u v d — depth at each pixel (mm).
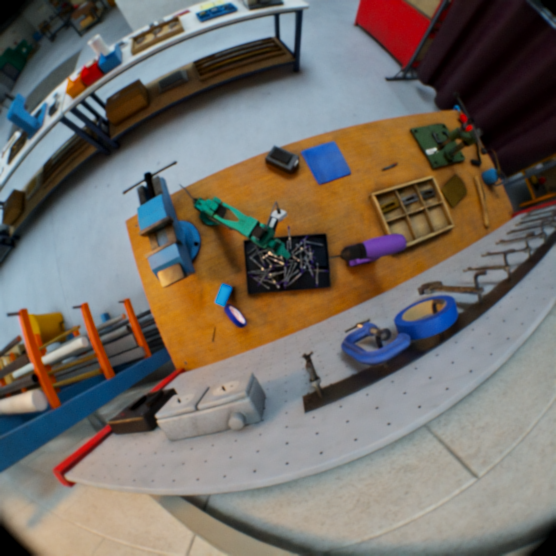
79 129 1297
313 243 862
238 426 285
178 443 297
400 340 301
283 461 203
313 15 1895
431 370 249
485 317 280
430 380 231
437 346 291
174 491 179
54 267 1812
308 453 205
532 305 211
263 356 671
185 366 874
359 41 1867
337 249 883
